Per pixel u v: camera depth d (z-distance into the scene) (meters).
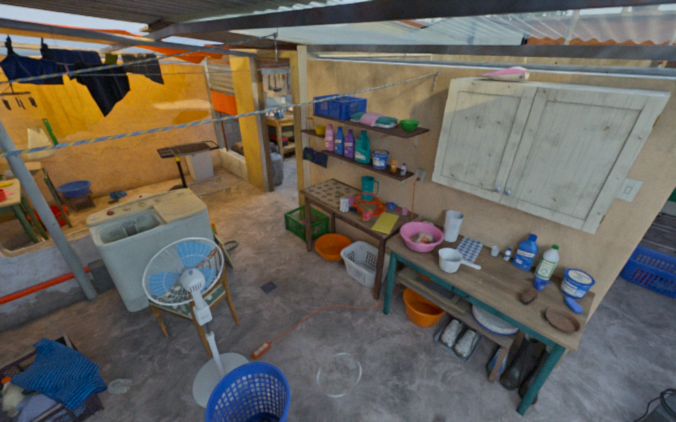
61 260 2.537
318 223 3.470
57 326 2.420
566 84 1.512
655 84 1.337
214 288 2.095
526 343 1.965
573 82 1.539
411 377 2.076
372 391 1.989
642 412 1.890
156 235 2.402
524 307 1.686
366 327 2.442
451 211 2.243
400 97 2.316
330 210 2.728
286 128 6.395
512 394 1.981
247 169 4.856
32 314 2.502
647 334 2.410
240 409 1.723
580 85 1.477
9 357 2.177
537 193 1.580
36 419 1.602
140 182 4.770
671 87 1.306
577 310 1.637
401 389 2.002
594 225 1.438
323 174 3.388
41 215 2.208
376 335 2.376
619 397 1.970
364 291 2.802
